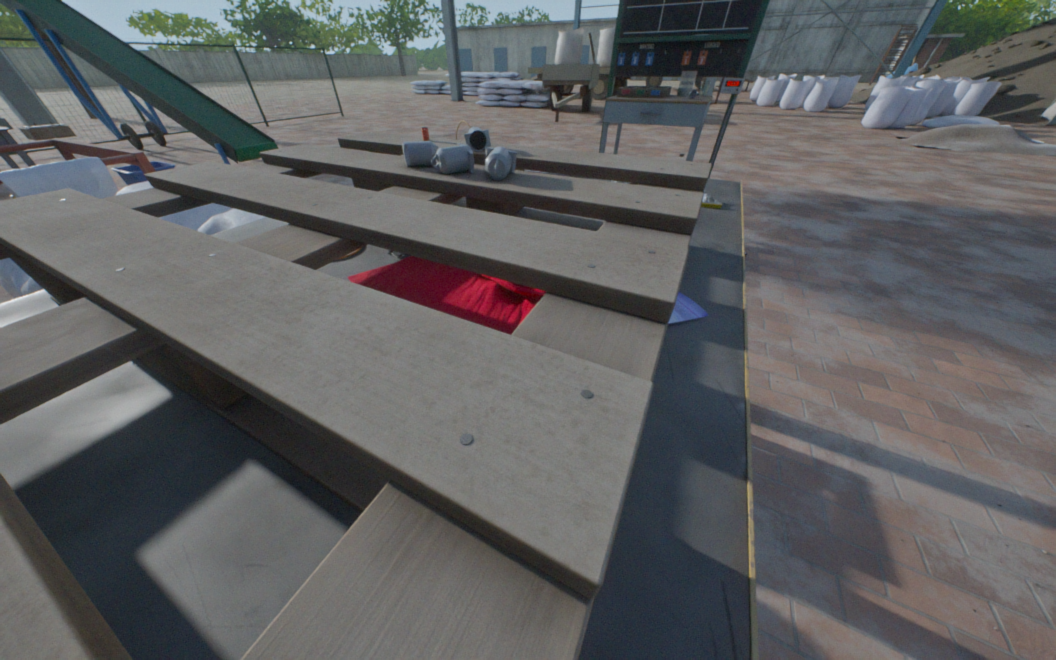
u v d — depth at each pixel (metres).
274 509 0.263
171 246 0.308
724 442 0.306
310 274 0.265
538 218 0.700
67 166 1.798
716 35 2.045
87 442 0.311
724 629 0.205
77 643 0.096
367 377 0.177
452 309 0.473
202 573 0.230
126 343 0.240
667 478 0.280
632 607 0.214
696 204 0.390
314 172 0.653
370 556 0.130
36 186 1.718
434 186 0.494
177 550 0.241
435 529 0.137
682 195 0.417
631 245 0.303
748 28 2.006
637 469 0.287
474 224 0.346
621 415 0.157
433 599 0.119
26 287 1.084
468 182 0.469
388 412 0.159
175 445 0.308
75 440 0.313
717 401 0.343
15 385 0.202
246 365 0.185
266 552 0.239
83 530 0.252
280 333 0.207
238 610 0.214
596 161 0.565
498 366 0.183
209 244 0.311
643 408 0.160
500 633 0.112
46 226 0.349
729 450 0.300
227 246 0.307
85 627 0.103
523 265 0.275
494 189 0.450
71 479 0.283
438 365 0.184
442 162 0.484
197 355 0.199
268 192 0.438
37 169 1.721
